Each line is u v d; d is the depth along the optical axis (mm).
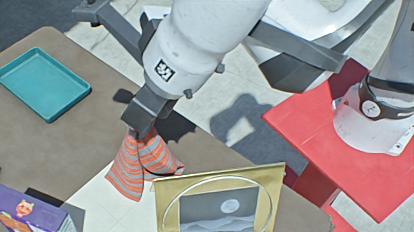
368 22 393
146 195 739
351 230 1443
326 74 424
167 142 809
